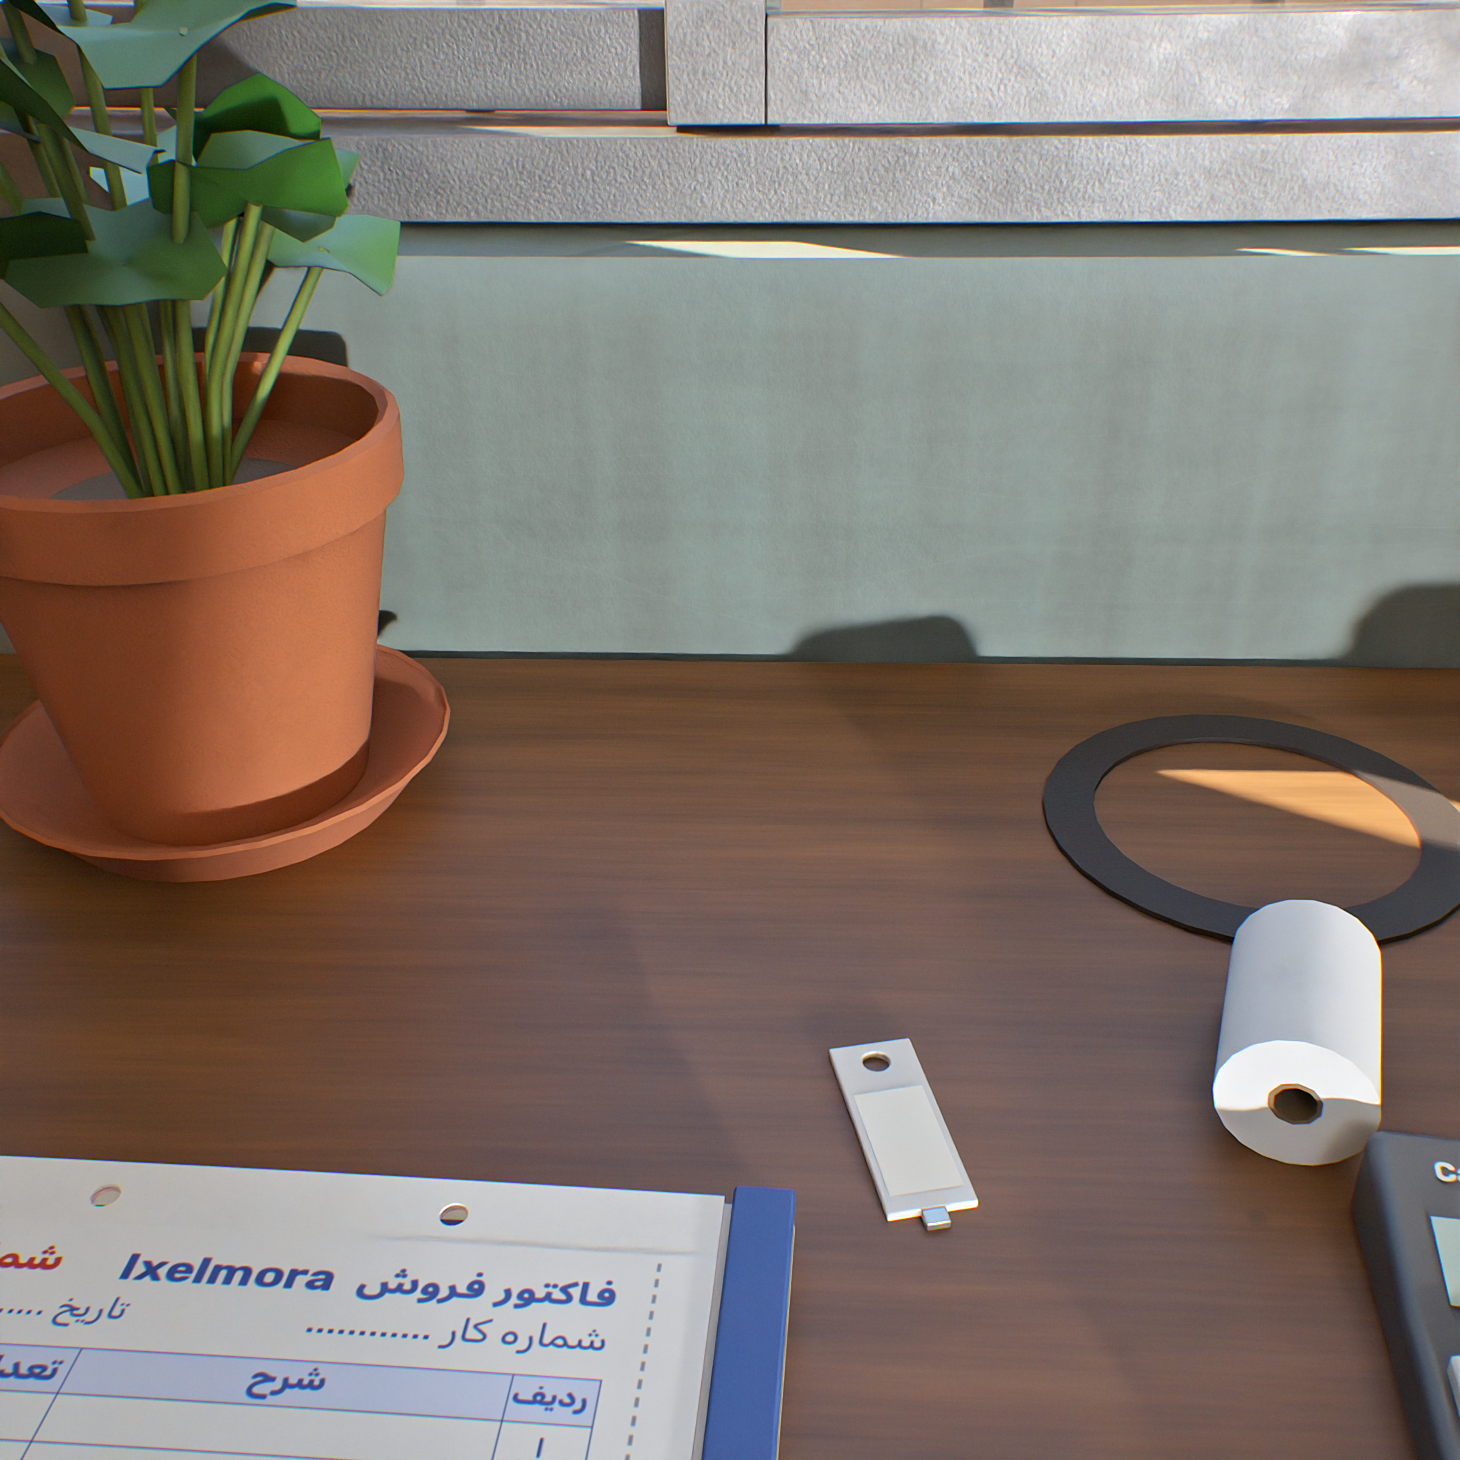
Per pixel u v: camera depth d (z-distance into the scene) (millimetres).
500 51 585
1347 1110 369
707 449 575
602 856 495
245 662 457
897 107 561
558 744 555
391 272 502
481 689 590
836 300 547
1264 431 564
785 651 614
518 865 491
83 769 488
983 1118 395
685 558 596
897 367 557
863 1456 316
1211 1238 362
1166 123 571
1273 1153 382
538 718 571
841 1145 388
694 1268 341
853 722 566
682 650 616
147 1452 306
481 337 557
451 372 564
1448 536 581
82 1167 369
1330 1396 327
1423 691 583
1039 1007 431
